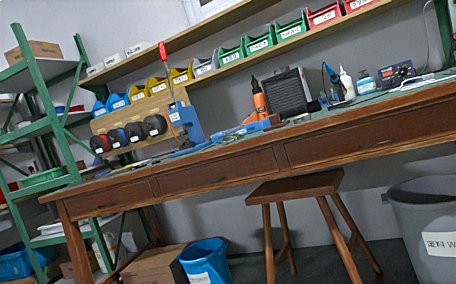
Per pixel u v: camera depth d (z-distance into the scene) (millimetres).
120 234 2025
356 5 1268
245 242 2004
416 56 1435
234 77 1788
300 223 1829
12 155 2643
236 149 1103
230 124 1863
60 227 2114
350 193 1681
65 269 2256
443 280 1083
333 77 1147
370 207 1658
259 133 1142
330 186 1129
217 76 1661
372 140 961
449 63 1369
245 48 1547
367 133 962
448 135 886
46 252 2586
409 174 1552
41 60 1860
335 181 1165
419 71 1443
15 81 2093
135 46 1778
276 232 1903
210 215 2064
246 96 1785
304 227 1825
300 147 1050
